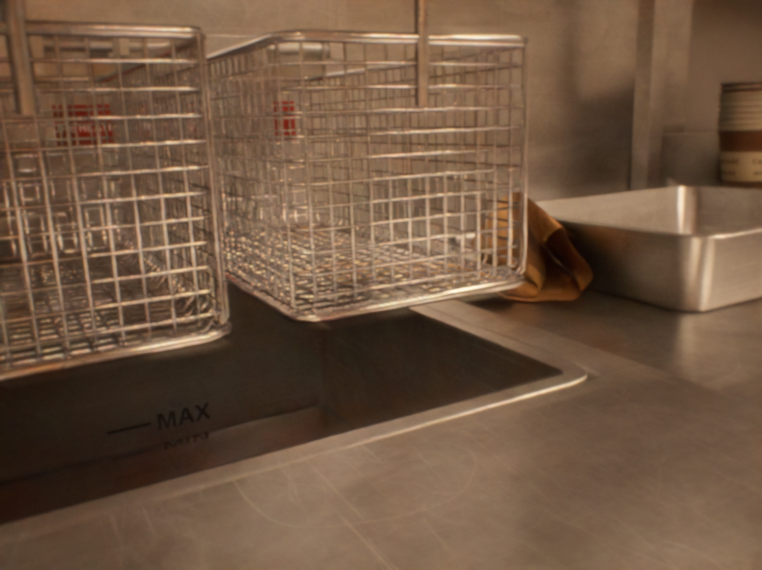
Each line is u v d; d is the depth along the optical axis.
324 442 0.301
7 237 0.256
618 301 0.587
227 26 0.593
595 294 0.613
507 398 0.341
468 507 0.247
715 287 0.538
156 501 0.261
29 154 0.537
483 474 0.269
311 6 0.625
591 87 1.070
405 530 0.234
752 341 0.473
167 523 0.244
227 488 0.266
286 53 0.597
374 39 0.311
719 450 0.281
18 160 0.535
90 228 0.270
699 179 1.199
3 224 0.505
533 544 0.224
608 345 0.476
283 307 0.337
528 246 0.619
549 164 1.057
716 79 1.232
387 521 0.240
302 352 0.670
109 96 0.512
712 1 1.191
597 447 0.288
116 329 0.282
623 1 1.071
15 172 0.500
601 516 0.238
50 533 0.240
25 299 0.383
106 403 0.588
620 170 1.133
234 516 0.247
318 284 0.397
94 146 0.265
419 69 0.325
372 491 0.260
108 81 0.501
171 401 0.616
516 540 0.226
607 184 1.124
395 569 0.214
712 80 1.227
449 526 0.236
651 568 0.210
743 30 1.243
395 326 0.540
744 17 1.238
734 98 1.006
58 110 0.506
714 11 1.198
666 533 0.227
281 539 0.232
